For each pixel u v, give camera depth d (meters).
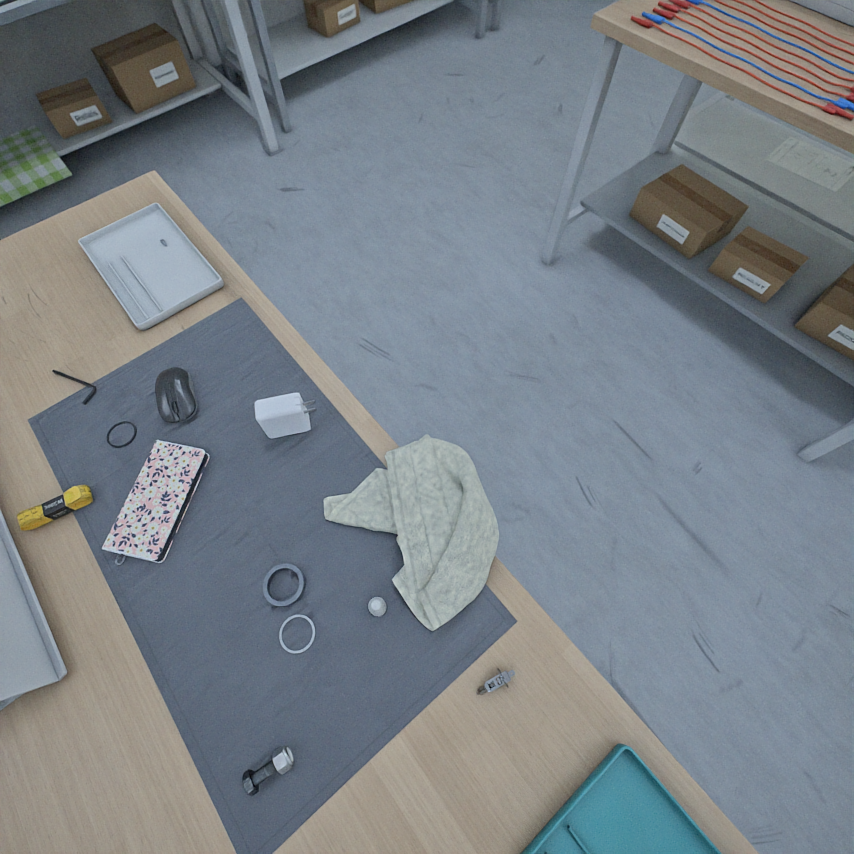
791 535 1.481
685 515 1.519
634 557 1.465
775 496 1.539
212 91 2.662
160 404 0.724
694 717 1.274
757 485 1.557
